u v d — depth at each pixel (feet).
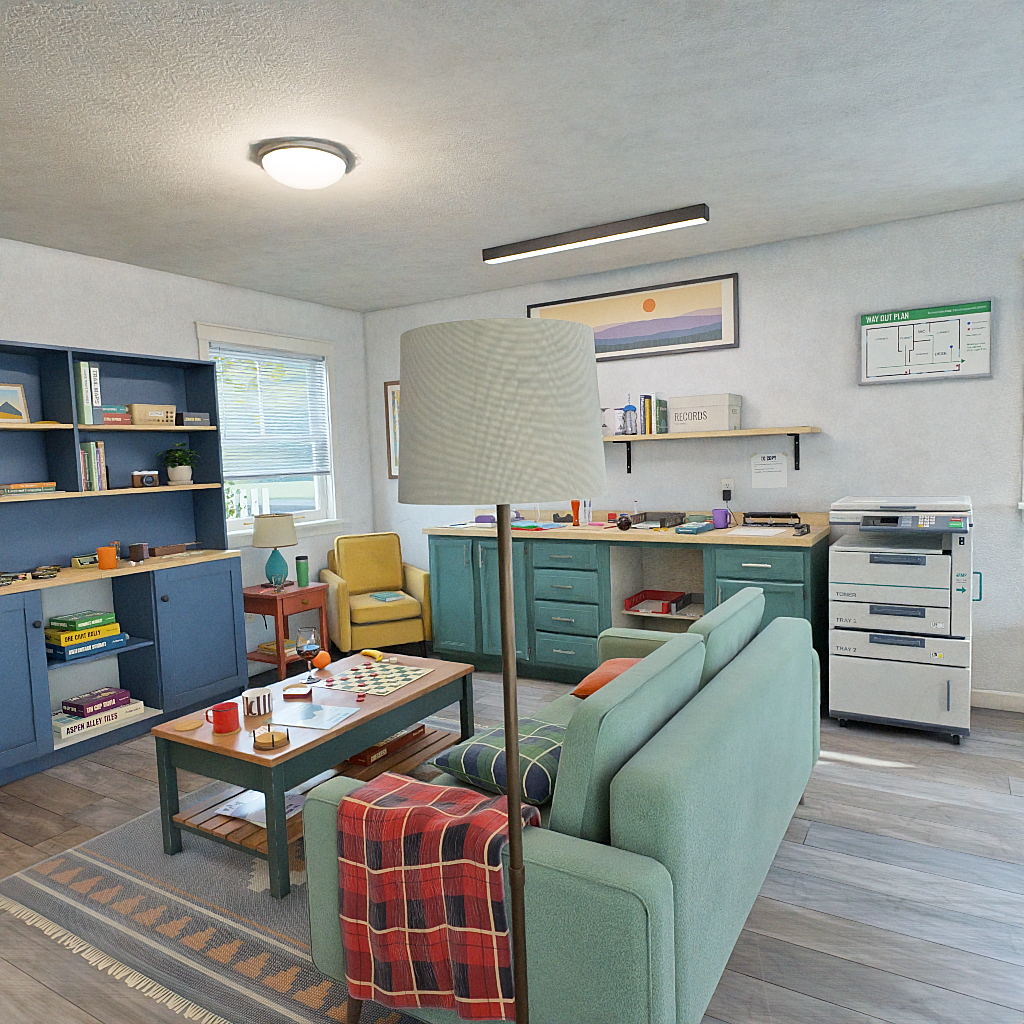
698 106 7.862
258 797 8.706
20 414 11.459
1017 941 6.513
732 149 9.035
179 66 6.703
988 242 11.621
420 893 4.866
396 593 16.057
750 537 11.906
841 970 6.236
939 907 7.030
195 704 13.166
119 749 11.715
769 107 7.945
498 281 15.488
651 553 14.920
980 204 11.523
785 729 7.301
